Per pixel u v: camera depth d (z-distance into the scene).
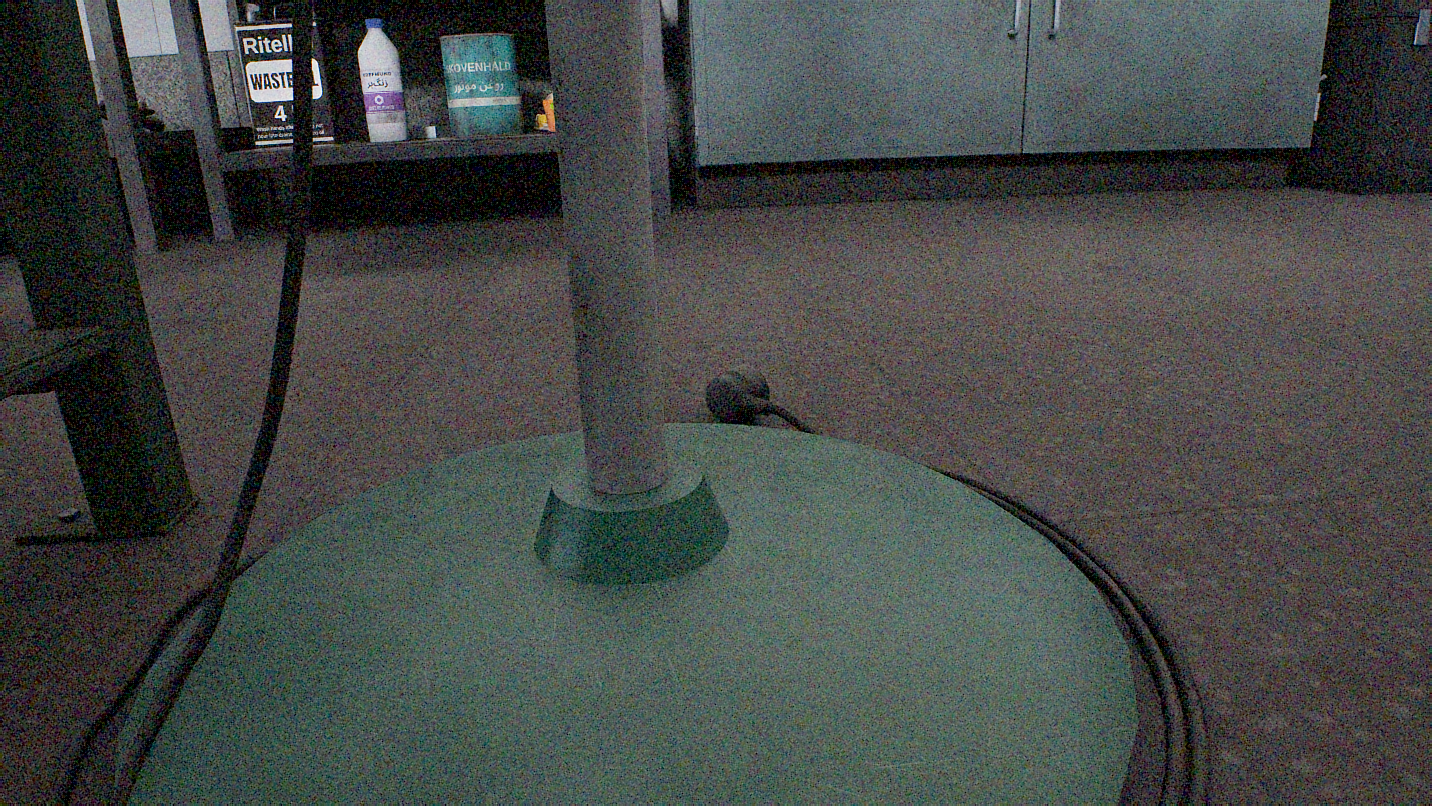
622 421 0.319
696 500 0.331
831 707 0.260
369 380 0.729
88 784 0.283
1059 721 0.261
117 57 1.454
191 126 2.045
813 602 0.308
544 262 1.267
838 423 0.590
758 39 1.689
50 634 0.371
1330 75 1.843
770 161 1.770
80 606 0.394
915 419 0.592
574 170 0.292
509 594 0.315
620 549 0.315
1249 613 0.356
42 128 0.392
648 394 0.321
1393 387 0.617
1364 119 1.759
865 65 1.724
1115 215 1.549
